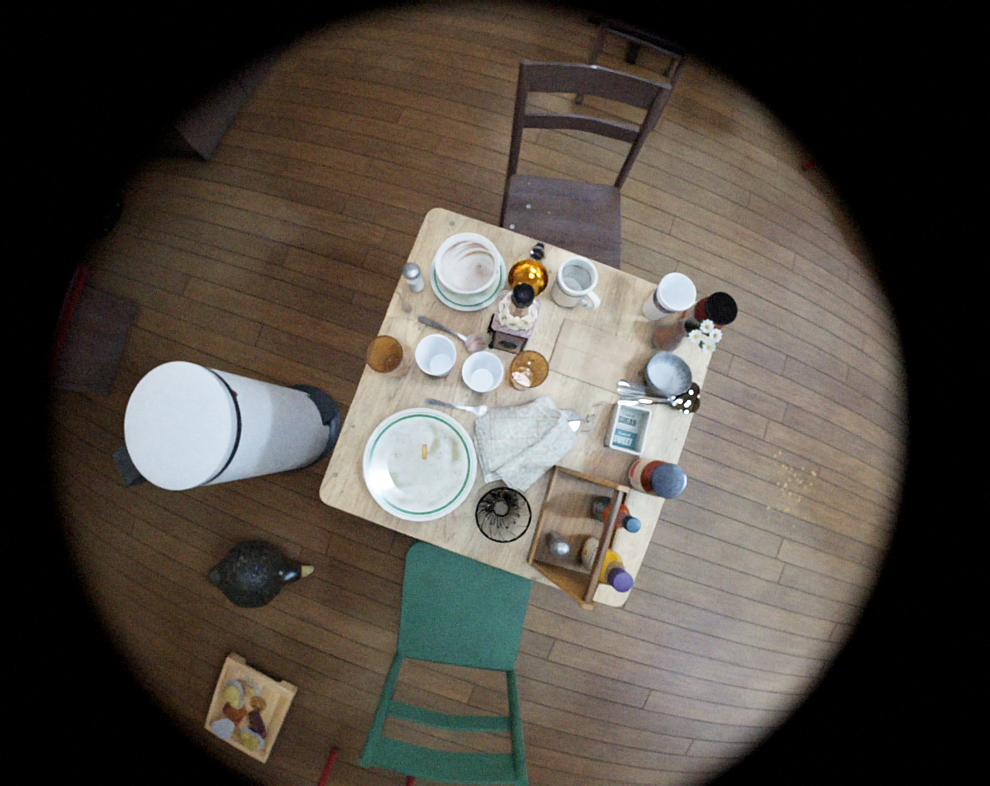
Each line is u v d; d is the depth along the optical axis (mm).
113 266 1639
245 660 1565
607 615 1576
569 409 852
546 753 1553
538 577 844
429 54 1675
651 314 834
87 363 1440
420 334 864
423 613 1126
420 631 1124
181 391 913
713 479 1596
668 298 832
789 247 1635
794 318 1622
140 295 1633
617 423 846
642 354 861
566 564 837
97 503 1597
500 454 809
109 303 1456
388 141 1658
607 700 1563
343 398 1612
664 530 1589
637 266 1631
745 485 1595
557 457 821
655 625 1574
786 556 1582
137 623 1575
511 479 829
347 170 1650
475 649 1122
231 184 1651
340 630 1576
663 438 854
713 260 1632
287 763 1550
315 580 1584
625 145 1653
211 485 1599
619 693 1563
